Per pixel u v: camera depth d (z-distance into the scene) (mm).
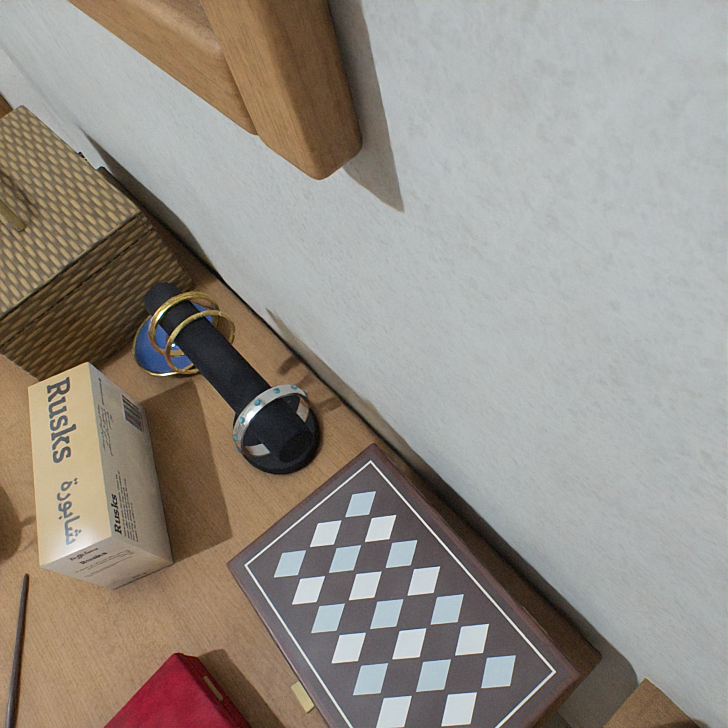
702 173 106
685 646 303
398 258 245
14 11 576
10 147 715
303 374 642
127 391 677
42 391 563
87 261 612
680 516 206
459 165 164
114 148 693
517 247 169
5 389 713
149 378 680
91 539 480
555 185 139
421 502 458
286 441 432
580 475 253
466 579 425
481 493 429
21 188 672
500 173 152
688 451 173
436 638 411
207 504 591
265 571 456
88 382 558
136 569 548
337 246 297
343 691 406
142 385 677
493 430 305
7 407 699
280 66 155
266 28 146
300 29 151
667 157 109
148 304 527
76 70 533
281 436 433
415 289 254
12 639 563
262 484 590
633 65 102
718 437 157
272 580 451
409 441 510
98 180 652
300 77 159
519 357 219
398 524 453
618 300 150
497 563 512
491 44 124
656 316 143
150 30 211
